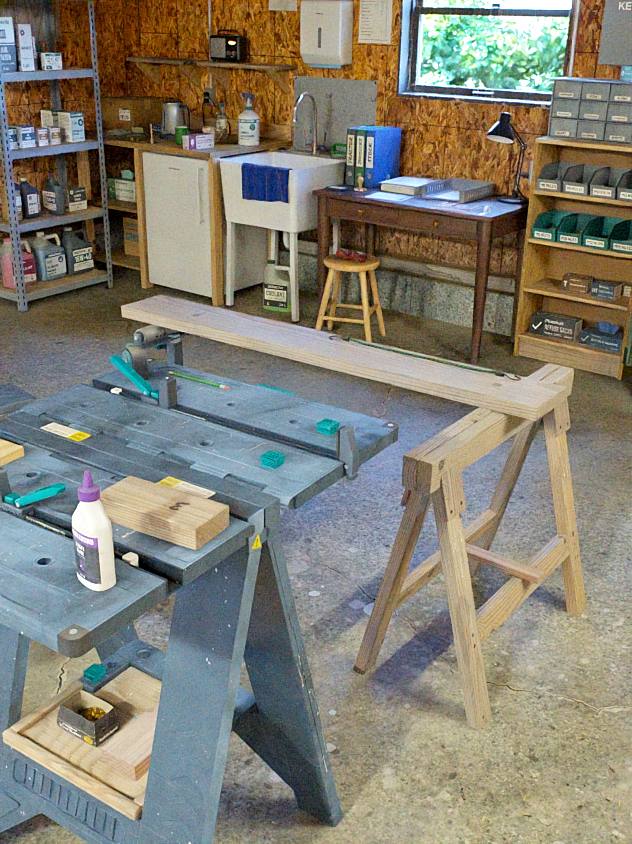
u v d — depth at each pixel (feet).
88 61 20.225
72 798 5.980
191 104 20.869
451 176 17.641
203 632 5.323
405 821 7.015
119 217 21.696
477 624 7.848
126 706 6.513
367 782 7.362
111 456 5.699
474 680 7.812
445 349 16.756
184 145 18.049
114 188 20.470
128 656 6.936
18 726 6.255
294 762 6.685
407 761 7.574
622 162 15.258
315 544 10.610
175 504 4.901
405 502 7.604
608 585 9.943
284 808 7.111
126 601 4.319
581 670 8.653
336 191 16.802
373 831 6.925
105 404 6.437
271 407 6.433
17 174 19.523
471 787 7.331
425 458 7.191
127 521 4.903
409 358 8.915
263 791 7.261
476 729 7.917
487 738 7.827
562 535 9.184
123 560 4.663
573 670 8.652
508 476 9.383
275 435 6.048
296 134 19.423
